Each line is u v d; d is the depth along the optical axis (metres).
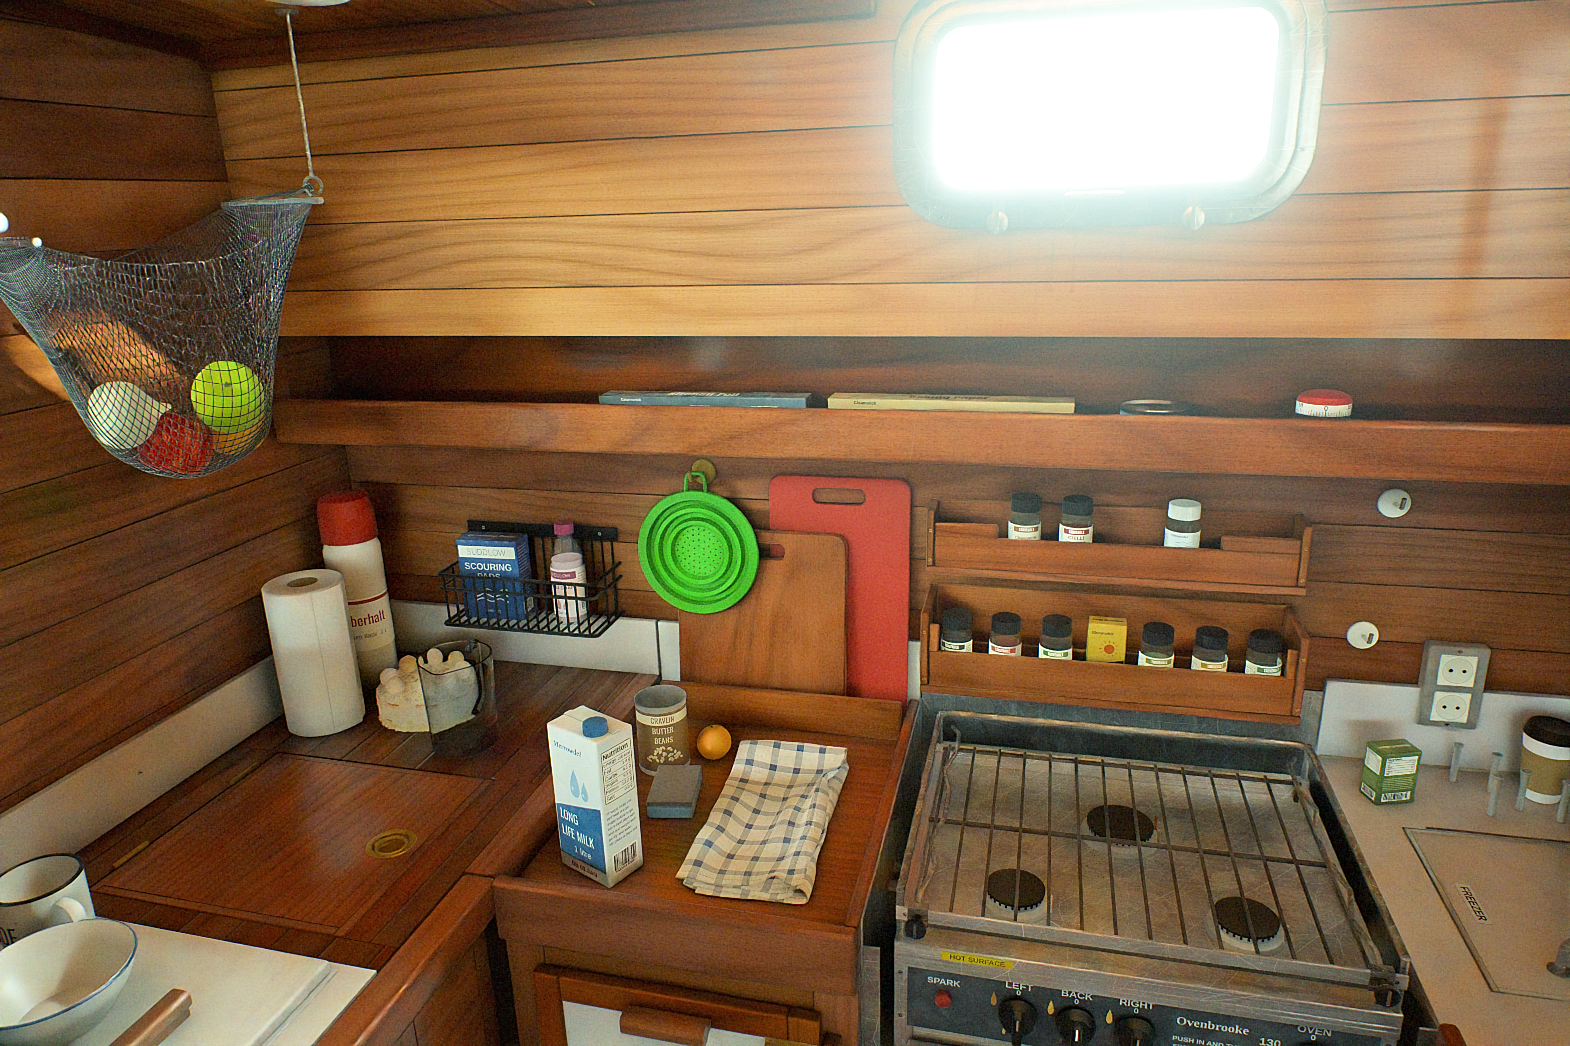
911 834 1.209
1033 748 1.600
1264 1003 1.038
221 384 1.145
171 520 1.417
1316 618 1.436
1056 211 1.210
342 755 1.498
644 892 1.231
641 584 1.698
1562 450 1.152
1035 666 1.434
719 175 1.304
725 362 1.544
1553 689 1.383
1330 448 1.215
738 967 1.143
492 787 1.403
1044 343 1.418
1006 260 1.246
